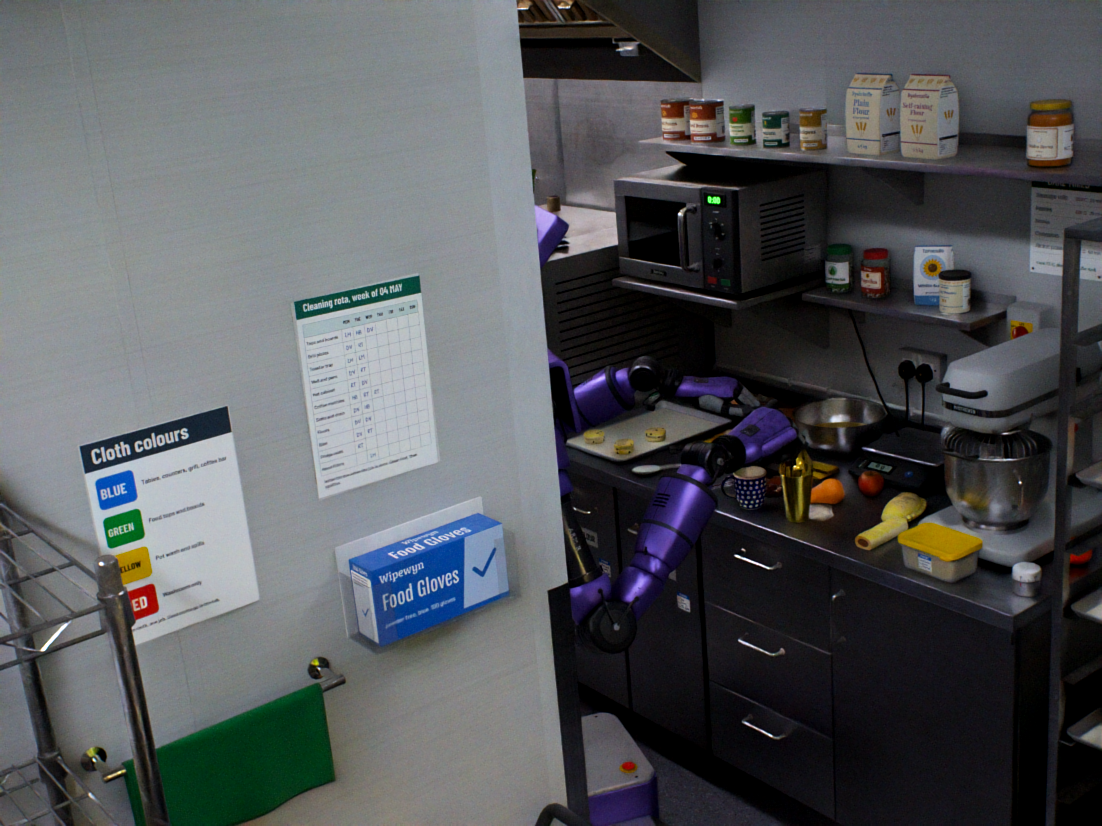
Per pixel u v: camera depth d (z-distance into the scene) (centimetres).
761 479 367.3
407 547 214.6
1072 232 273.5
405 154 205.9
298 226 197.4
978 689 317.5
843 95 401.4
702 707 400.5
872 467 383.0
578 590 304.2
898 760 343.7
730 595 377.7
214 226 189.6
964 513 332.3
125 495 189.0
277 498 204.0
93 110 176.4
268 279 196.2
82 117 175.8
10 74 169.5
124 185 180.9
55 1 171.1
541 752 247.2
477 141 213.2
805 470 354.2
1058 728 307.9
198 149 186.1
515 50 214.2
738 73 431.0
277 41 190.0
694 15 436.8
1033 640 310.1
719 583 380.1
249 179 191.4
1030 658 310.9
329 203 199.7
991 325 378.3
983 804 325.4
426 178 208.9
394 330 210.3
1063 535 293.5
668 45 432.6
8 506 179.8
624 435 434.2
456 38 207.3
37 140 173.0
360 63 198.4
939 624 321.7
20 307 175.8
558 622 243.3
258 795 202.9
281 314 198.5
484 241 217.7
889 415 397.9
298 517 206.9
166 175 184.1
